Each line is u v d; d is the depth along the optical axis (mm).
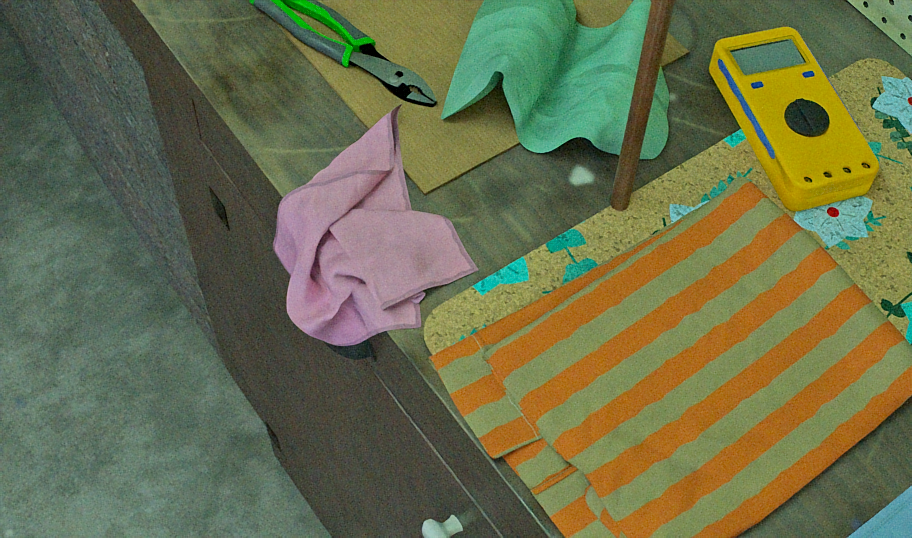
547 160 1069
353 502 1497
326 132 1081
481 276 1002
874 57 1150
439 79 1113
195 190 1469
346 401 1242
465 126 1083
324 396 1323
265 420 1891
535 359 941
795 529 886
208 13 1160
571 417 921
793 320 971
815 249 994
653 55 875
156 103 1419
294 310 1027
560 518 880
